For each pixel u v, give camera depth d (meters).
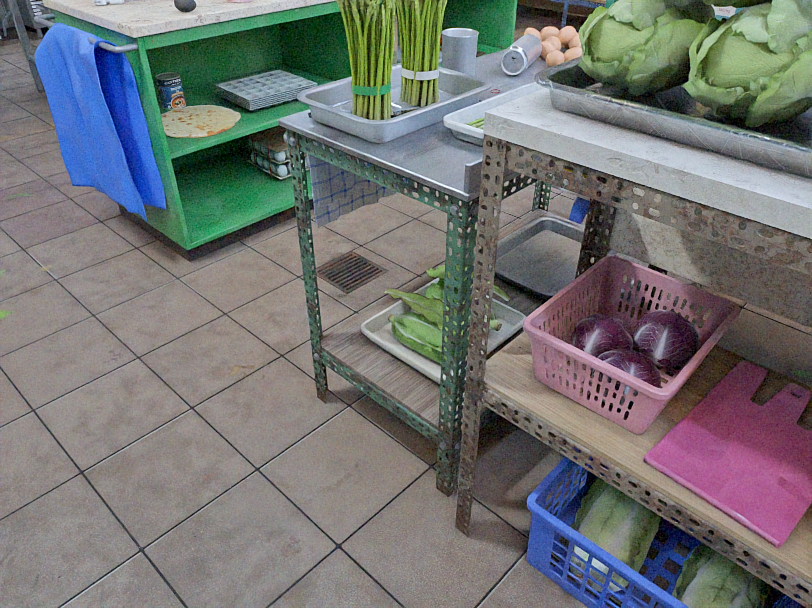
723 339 1.934
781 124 0.808
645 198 0.744
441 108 1.232
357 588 1.283
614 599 1.265
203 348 1.899
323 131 1.216
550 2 5.401
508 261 1.922
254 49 2.751
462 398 1.301
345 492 1.474
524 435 1.619
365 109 1.218
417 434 1.621
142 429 1.634
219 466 1.536
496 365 1.146
